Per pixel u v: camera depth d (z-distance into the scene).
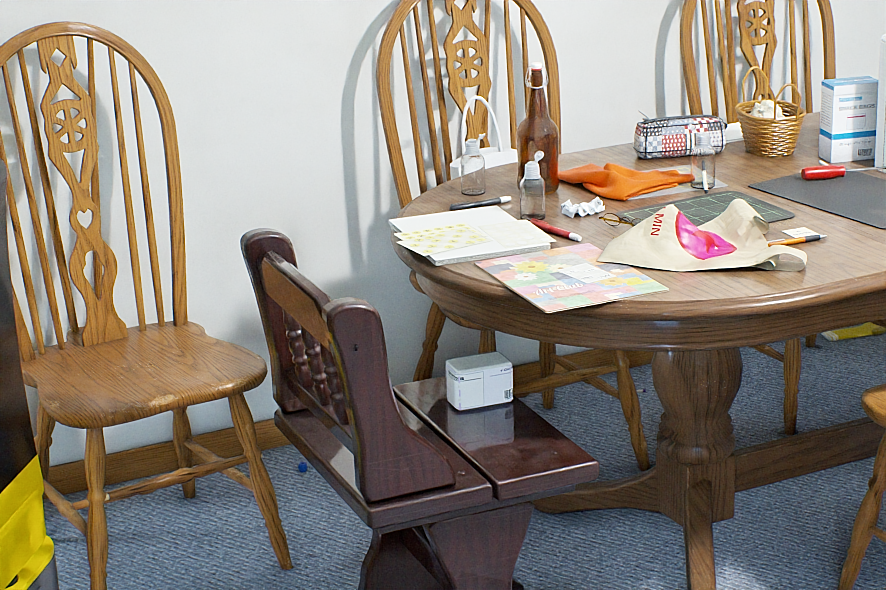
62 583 3.919
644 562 3.927
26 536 3.537
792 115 4.132
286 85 4.299
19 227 3.876
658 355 3.821
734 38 4.826
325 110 4.362
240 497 4.287
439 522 3.235
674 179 3.864
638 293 3.254
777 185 3.862
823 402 4.706
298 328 3.338
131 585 3.901
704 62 4.805
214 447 4.469
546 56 4.443
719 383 3.775
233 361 3.867
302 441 3.408
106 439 4.349
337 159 4.412
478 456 3.305
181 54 4.164
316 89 4.336
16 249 4.121
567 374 4.239
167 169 4.032
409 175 4.511
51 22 3.869
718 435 3.843
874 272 3.332
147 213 4.024
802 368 4.926
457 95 4.361
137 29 4.102
